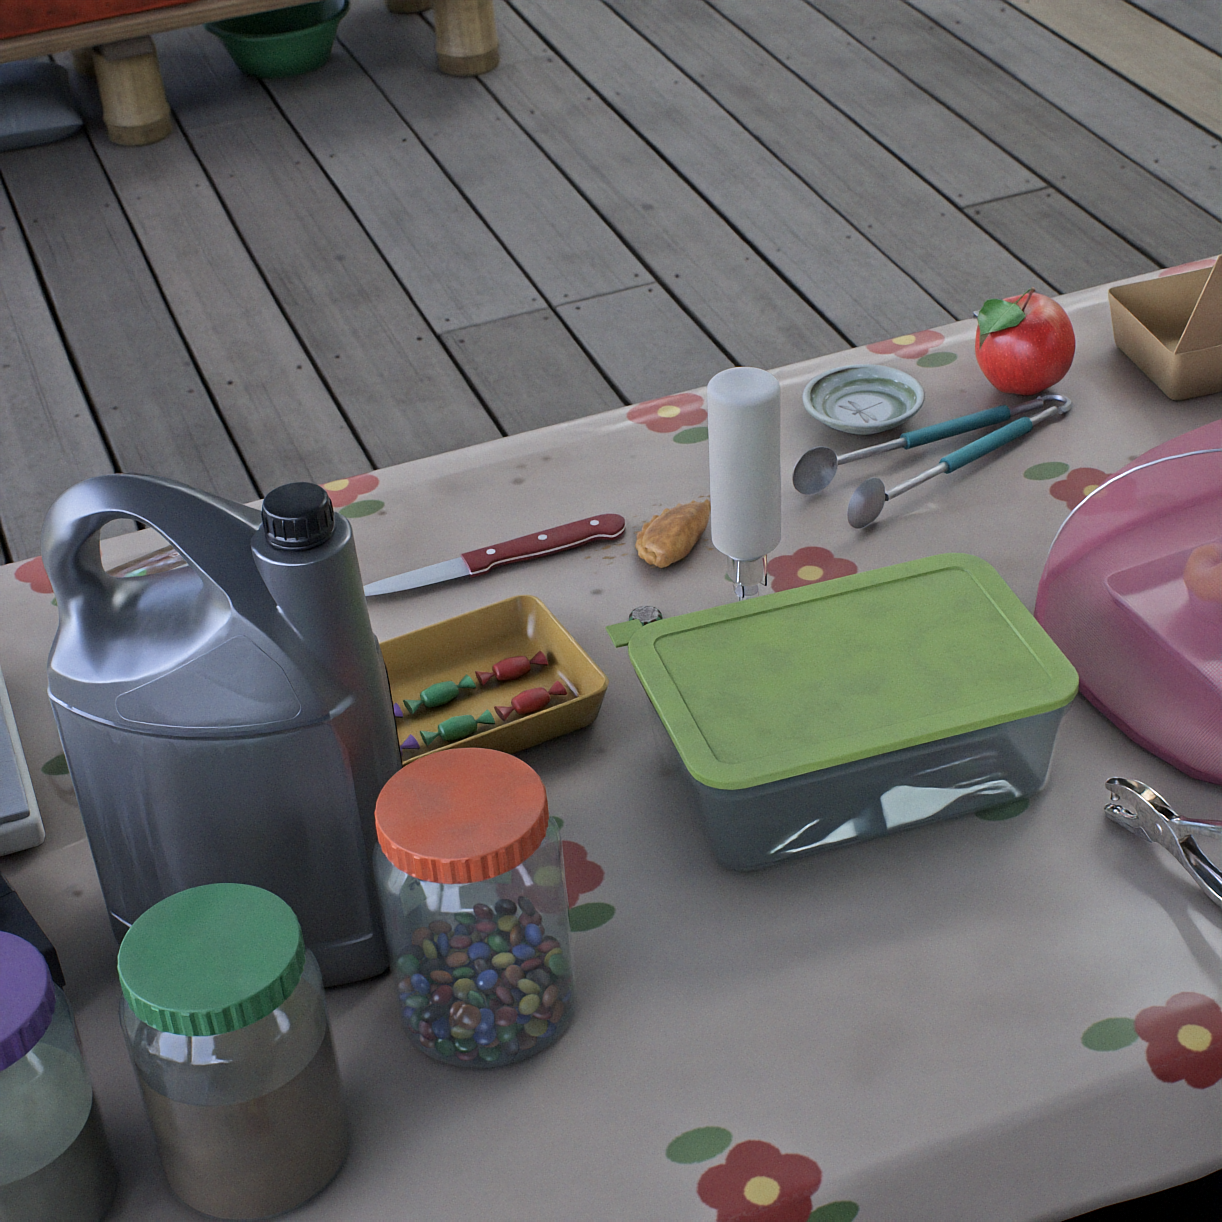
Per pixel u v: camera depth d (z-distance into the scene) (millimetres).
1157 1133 1240
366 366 3501
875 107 4169
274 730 1188
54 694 1223
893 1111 1206
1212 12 4429
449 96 4348
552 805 1429
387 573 1654
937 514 1669
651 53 4454
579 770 1456
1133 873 1342
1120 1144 1235
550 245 3800
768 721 1343
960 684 1360
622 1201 1169
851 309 3542
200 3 4143
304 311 3663
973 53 4348
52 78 4330
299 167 4122
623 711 1502
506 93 4339
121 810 1245
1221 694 1454
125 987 1104
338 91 4407
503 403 3380
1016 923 1315
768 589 1605
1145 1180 1254
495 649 1558
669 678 1382
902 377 1790
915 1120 1200
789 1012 1270
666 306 3596
